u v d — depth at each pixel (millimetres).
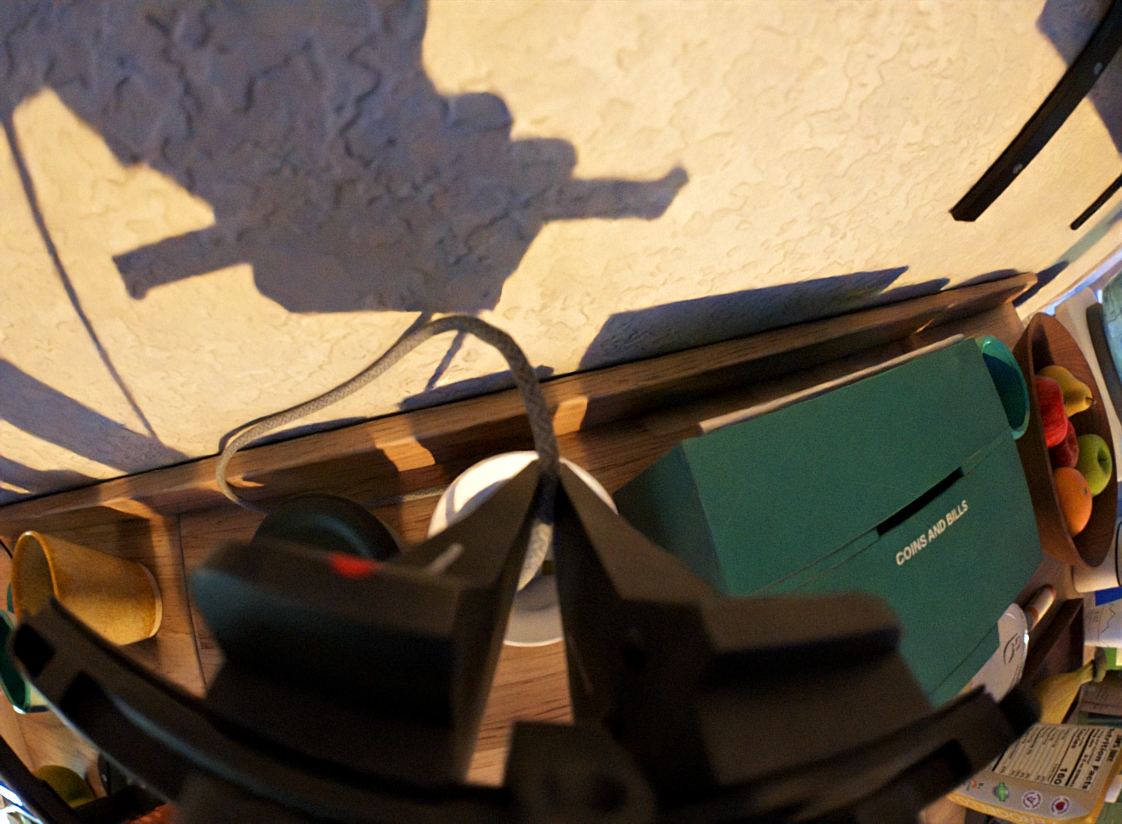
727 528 134
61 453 130
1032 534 133
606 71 77
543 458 100
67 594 110
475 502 199
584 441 276
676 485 156
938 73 77
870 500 139
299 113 64
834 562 130
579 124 89
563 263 140
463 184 97
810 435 148
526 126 86
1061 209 182
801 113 95
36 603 107
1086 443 213
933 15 57
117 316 84
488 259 127
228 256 89
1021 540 132
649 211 125
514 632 158
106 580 150
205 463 191
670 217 130
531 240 125
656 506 184
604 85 80
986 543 132
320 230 95
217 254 86
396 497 248
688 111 91
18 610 88
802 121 98
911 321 281
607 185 111
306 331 130
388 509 250
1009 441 155
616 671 53
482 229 115
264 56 50
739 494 138
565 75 76
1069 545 162
